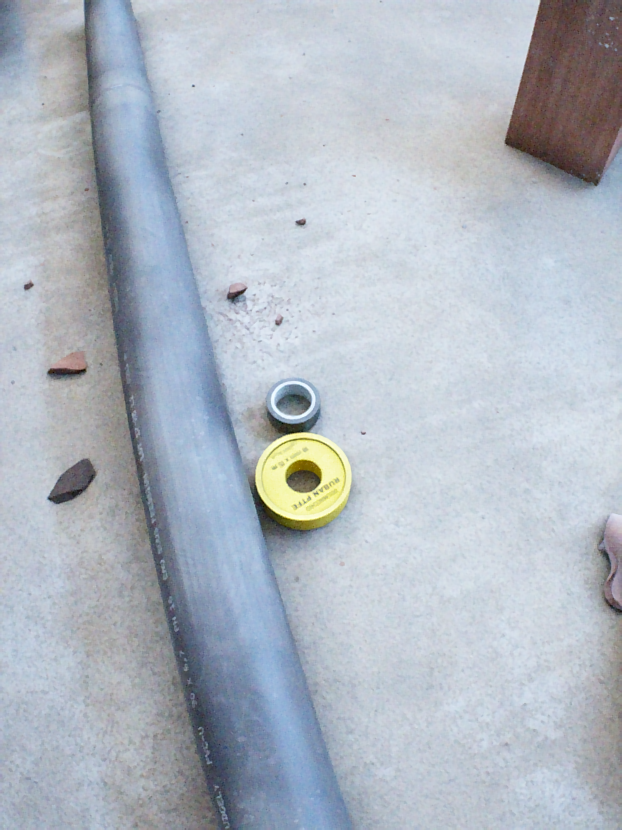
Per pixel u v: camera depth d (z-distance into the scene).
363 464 0.596
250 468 0.591
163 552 0.468
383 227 0.761
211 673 0.414
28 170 0.819
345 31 1.036
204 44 1.004
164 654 0.501
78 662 0.493
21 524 0.554
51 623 0.508
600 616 0.523
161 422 0.512
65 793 0.436
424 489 0.584
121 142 0.705
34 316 0.680
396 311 0.692
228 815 0.374
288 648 0.443
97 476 0.582
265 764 0.381
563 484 0.589
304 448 0.578
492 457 0.603
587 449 0.610
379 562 0.547
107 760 0.453
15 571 0.530
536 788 0.449
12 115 0.897
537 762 0.460
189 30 1.035
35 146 0.849
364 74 0.954
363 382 0.643
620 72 0.683
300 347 0.664
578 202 0.805
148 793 0.442
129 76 0.796
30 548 0.542
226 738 0.392
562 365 0.662
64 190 0.793
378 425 0.618
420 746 0.468
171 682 0.489
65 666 0.490
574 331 0.687
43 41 1.034
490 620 0.522
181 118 0.879
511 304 0.704
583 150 0.798
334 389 0.638
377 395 0.636
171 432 0.506
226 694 0.405
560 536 0.562
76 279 0.709
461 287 0.714
